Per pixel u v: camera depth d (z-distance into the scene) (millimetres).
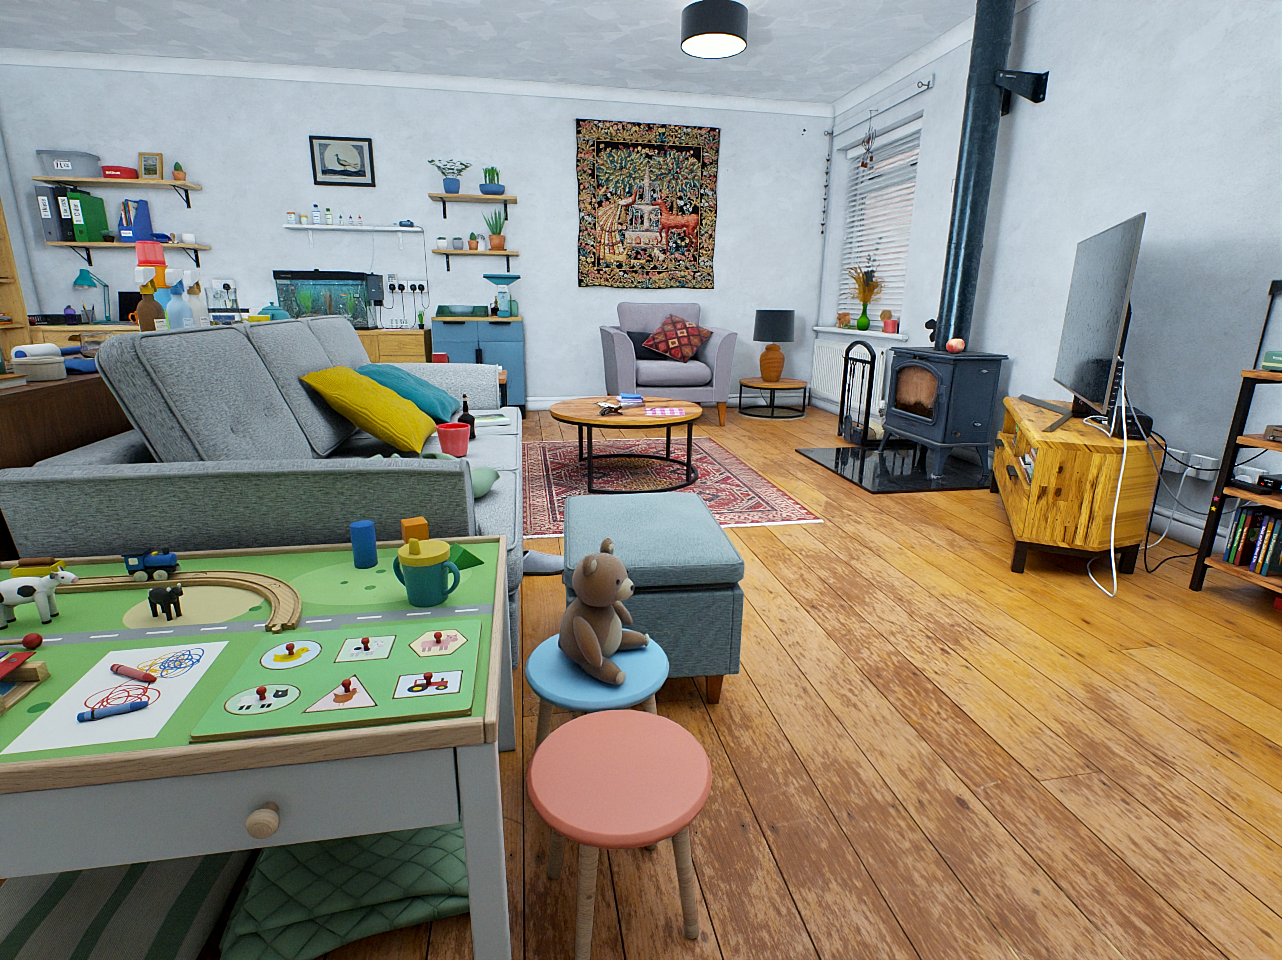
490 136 4896
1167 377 2649
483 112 4843
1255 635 1873
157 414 1278
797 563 2363
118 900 978
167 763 653
